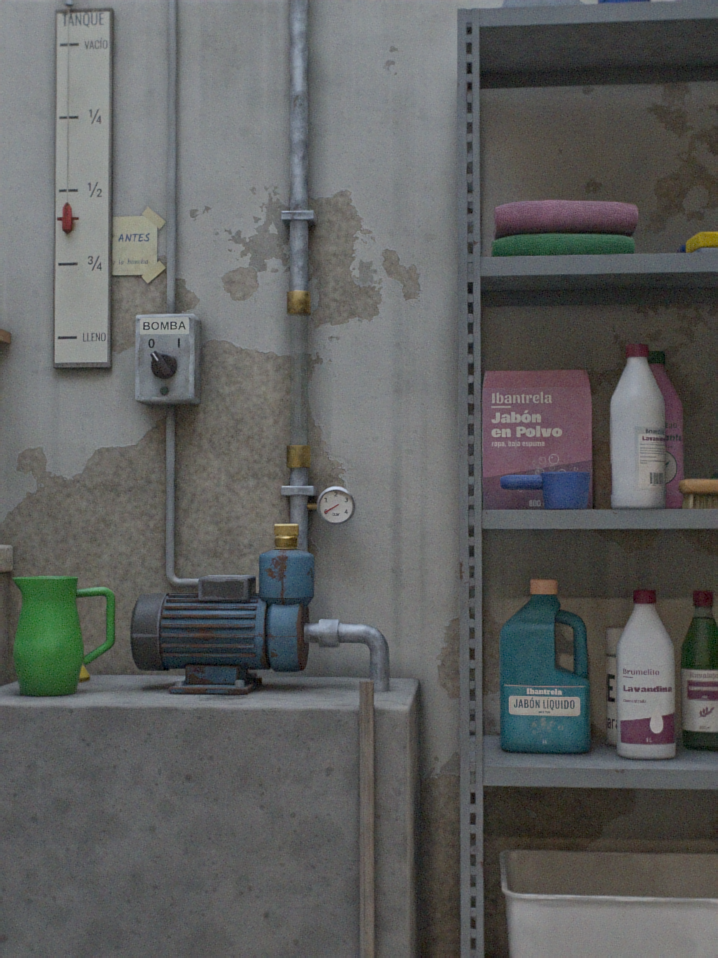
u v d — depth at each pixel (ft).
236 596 6.905
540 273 6.560
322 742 6.374
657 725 6.653
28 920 6.483
